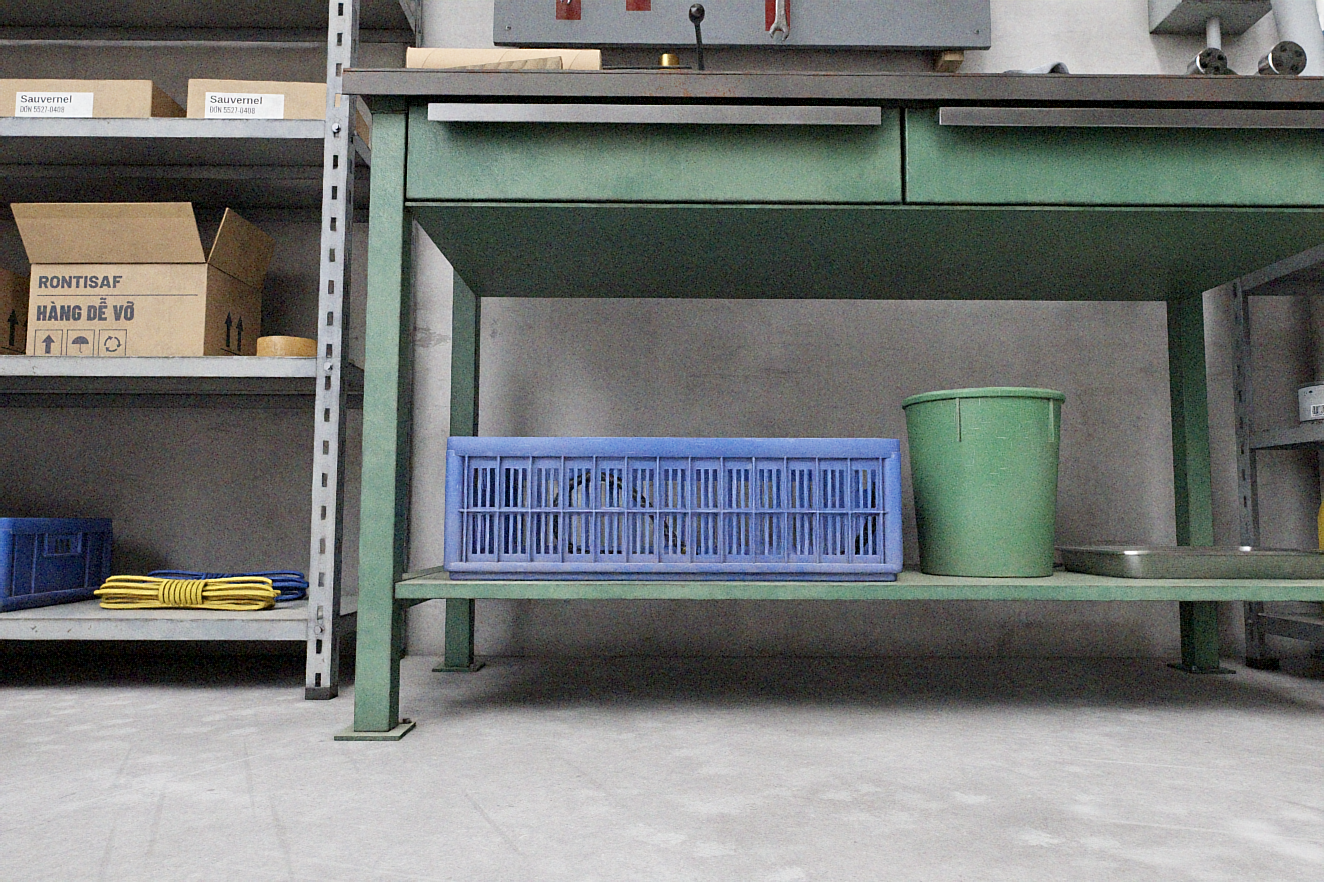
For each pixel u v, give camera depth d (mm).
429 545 1838
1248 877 701
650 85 1180
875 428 1866
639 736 1148
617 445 1216
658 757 1047
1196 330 1706
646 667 1682
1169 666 1707
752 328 1881
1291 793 918
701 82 1181
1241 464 1738
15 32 1880
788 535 1216
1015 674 1621
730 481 1624
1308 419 1586
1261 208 1209
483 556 1210
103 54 1915
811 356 1877
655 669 1660
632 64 1925
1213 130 1211
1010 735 1161
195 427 1853
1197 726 1216
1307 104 1228
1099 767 1012
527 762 1024
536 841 773
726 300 1885
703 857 738
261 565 1832
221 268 1580
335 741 1117
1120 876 702
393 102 1206
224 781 946
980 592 1164
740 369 1874
